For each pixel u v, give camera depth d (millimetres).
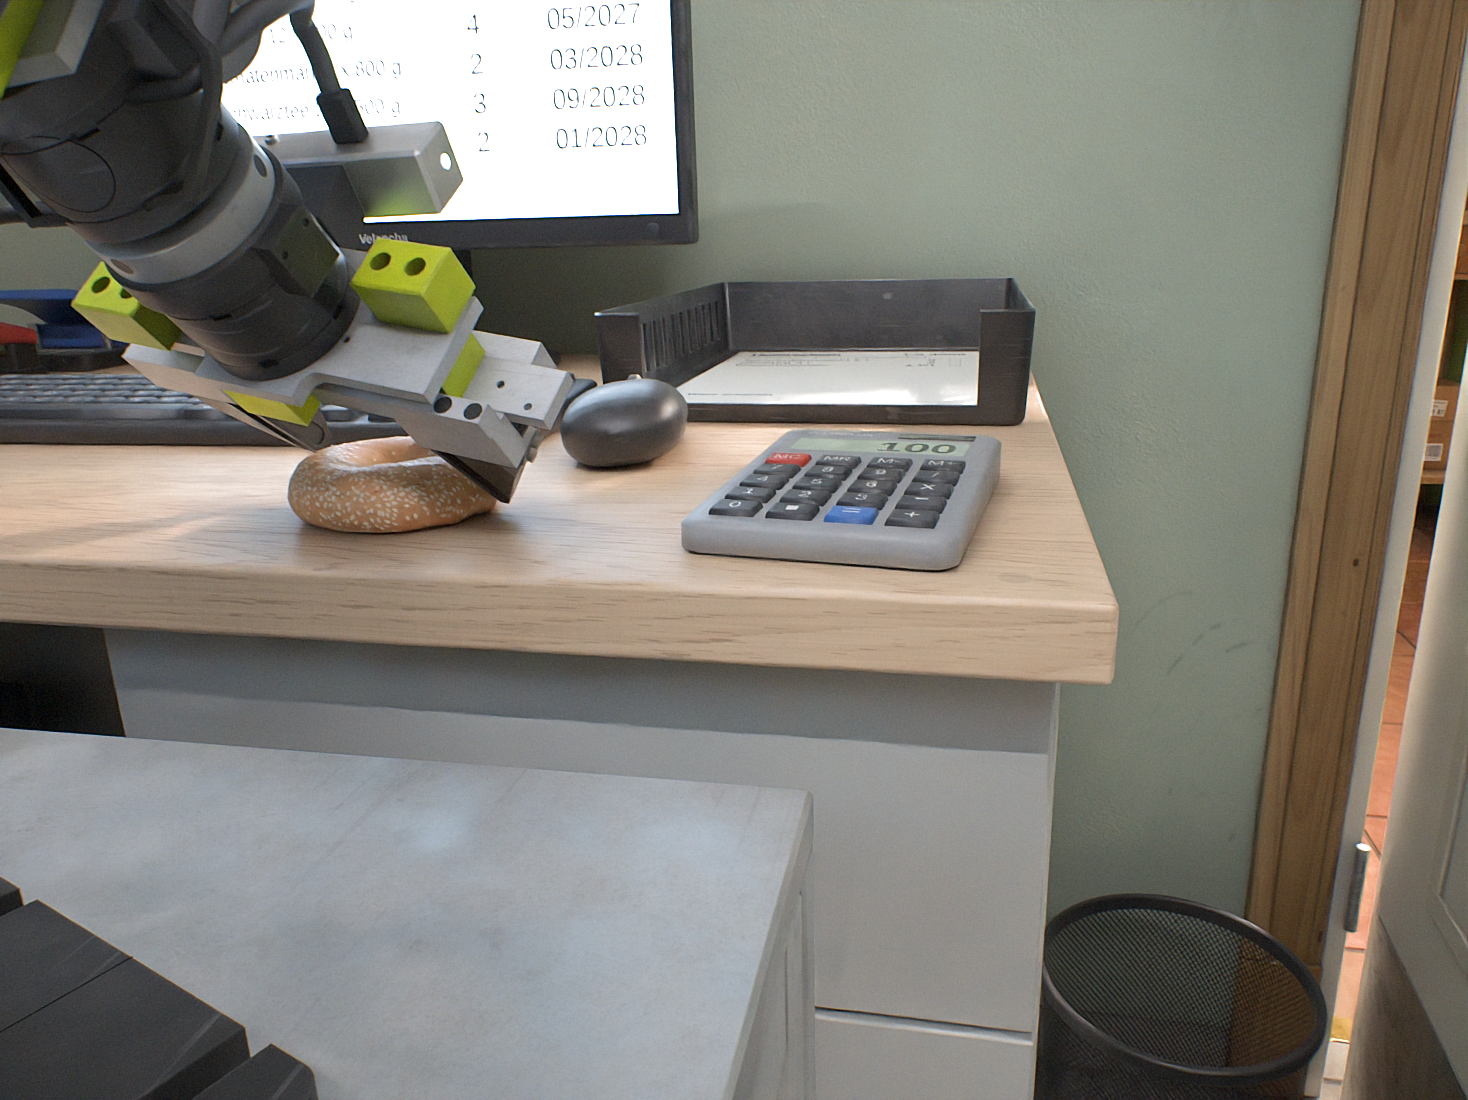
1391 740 1813
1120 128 873
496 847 274
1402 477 902
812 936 307
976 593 336
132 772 317
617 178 787
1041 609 329
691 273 978
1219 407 920
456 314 355
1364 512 914
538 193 802
